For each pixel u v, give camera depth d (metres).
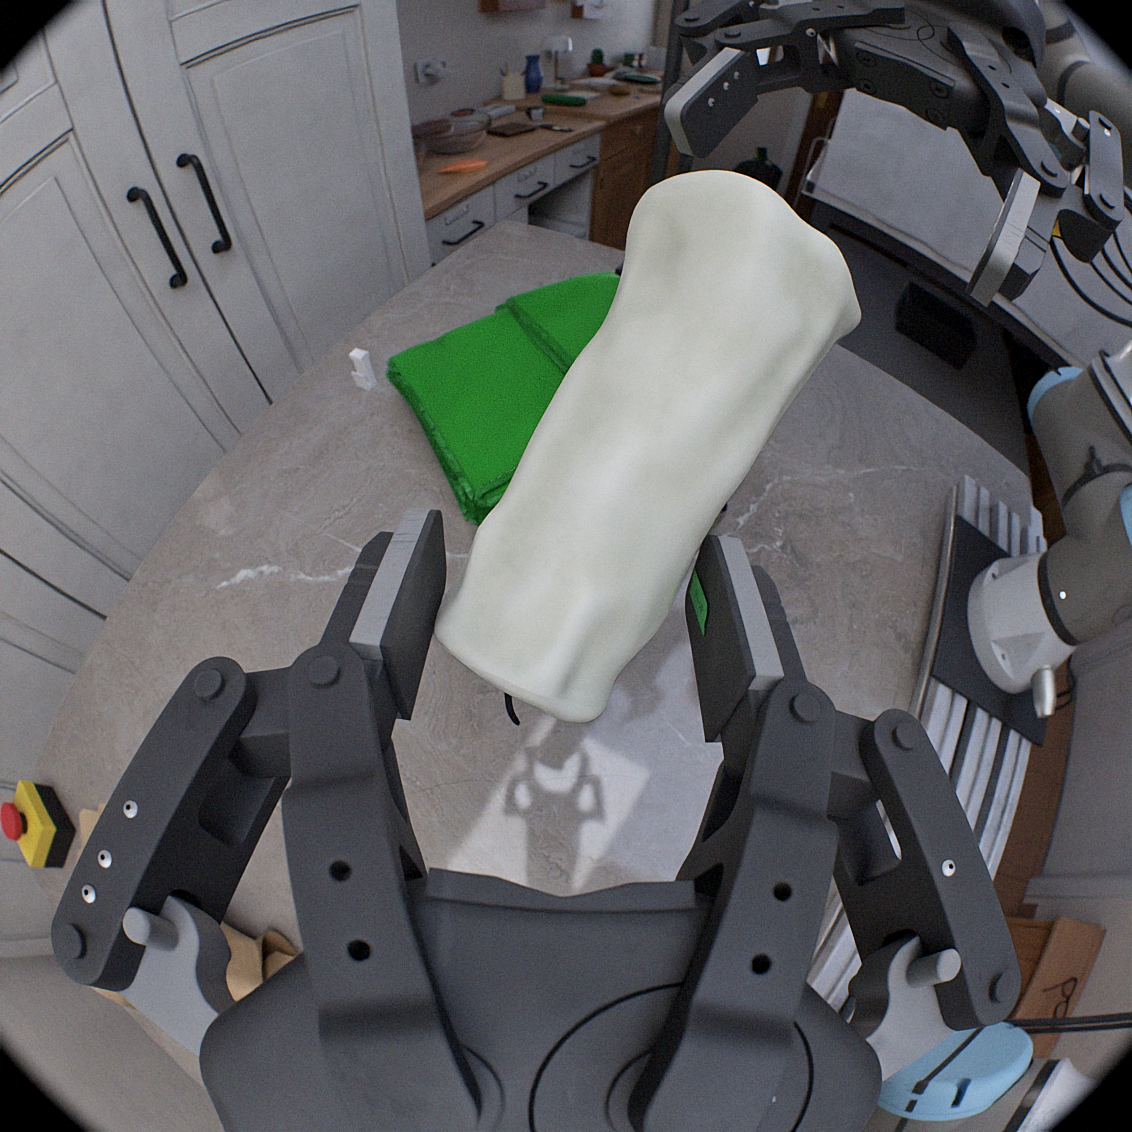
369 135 0.478
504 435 0.387
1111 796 0.757
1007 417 1.474
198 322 0.431
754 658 0.076
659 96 1.299
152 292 0.348
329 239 0.546
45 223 0.175
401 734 0.348
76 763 0.299
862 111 0.558
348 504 0.431
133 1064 0.241
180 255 0.354
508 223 0.655
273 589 0.394
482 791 0.333
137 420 0.415
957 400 1.474
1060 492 0.258
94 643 0.357
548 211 1.476
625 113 1.151
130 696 0.339
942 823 0.051
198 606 0.383
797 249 0.073
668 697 0.366
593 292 0.464
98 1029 0.251
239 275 0.448
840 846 0.068
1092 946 0.419
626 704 0.363
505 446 0.382
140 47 0.122
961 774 0.294
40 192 0.148
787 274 0.075
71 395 0.311
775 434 0.479
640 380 0.085
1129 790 0.681
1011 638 0.295
